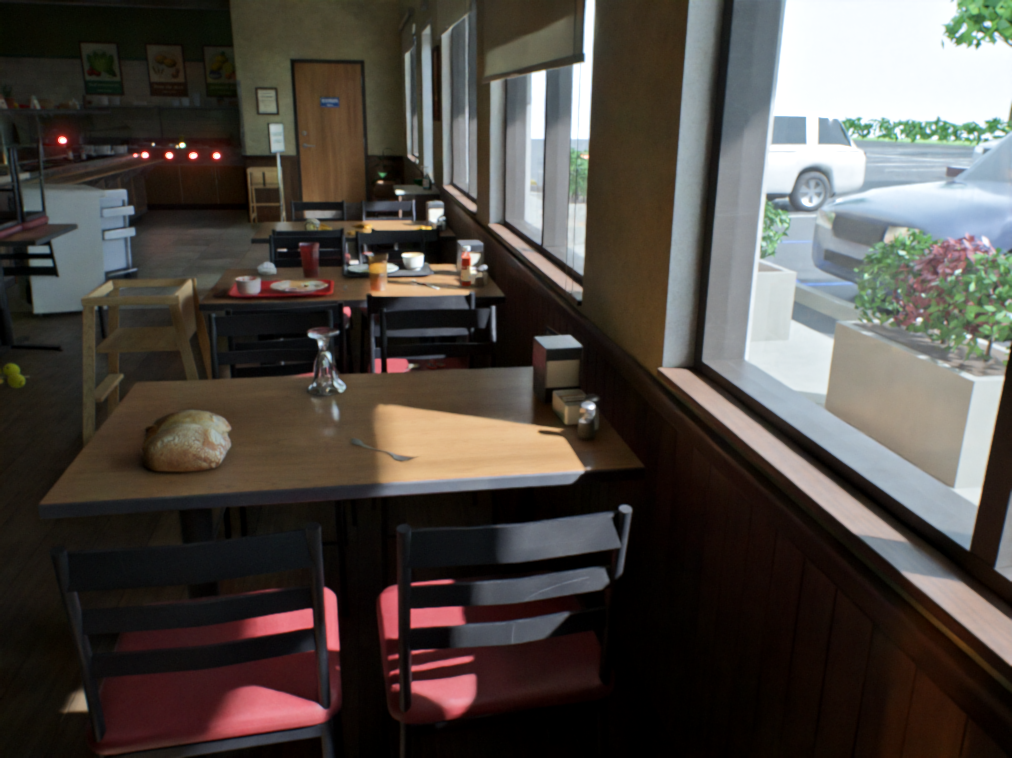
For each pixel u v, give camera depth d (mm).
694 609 1723
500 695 1484
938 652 962
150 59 12445
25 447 3766
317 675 1434
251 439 1905
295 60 10769
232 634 1628
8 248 6903
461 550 1323
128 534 3007
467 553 1325
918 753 1030
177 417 1759
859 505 1207
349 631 2458
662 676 1933
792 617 1321
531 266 3235
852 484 1274
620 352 2116
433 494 3340
